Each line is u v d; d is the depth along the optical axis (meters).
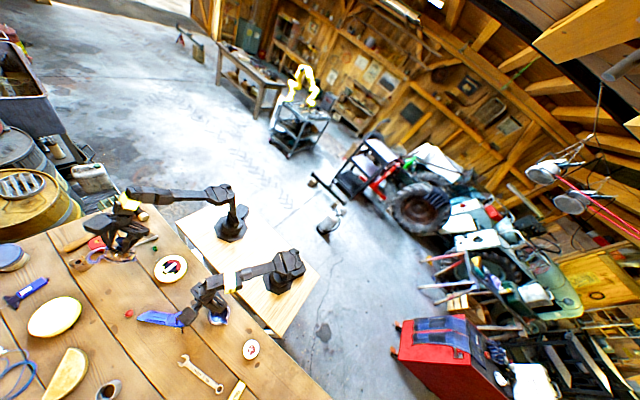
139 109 2.159
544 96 3.548
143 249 0.711
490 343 1.369
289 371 0.703
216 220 1.091
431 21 3.887
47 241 0.561
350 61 5.403
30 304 0.458
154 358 0.541
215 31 5.036
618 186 2.667
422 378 1.606
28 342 0.417
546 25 0.792
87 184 1.179
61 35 2.227
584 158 3.482
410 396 1.626
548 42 0.757
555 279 2.556
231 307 0.747
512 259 2.404
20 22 1.983
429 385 1.600
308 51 5.922
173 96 2.647
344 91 5.449
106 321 0.533
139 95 2.305
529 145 4.068
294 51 6.067
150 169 1.766
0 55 0.900
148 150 1.882
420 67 4.475
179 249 0.781
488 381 1.159
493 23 2.511
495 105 4.074
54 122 0.939
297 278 1.122
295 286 1.083
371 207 3.521
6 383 0.362
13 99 0.747
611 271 3.062
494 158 4.594
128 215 0.485
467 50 3.801
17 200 0.620
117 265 0.635
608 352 2.967
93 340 0.492
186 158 2.076
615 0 0.442
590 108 2.654
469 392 1.328
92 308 0.533
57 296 0.502
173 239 0.793
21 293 0.452
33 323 0.425
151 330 0.579
